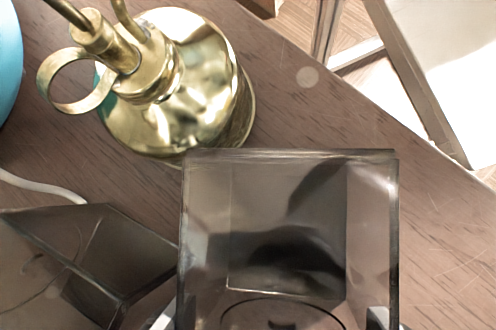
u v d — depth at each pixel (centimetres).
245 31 18.2
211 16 18.7
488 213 14.7
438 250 15.1
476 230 14.8
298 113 17.1
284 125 17.2
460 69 30.7
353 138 16.4
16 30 19.7
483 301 14.5
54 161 20.5
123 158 19.4
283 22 99.8
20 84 21.6
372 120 16.2
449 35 31.2
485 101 30.0
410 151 15.7
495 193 14.7
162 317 10.2
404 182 15.7
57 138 20.6
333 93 16.8
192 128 12.6
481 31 30.5
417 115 88.9
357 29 94.4
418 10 32.0
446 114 30.7
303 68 17.2
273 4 93.9
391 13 32.7
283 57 17.5
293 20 99.1
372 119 16.2
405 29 32.1
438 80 31.1
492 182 83.4
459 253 14.9
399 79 90.7
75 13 8.2
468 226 14.9
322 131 16.8
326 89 16.9
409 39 32.0
